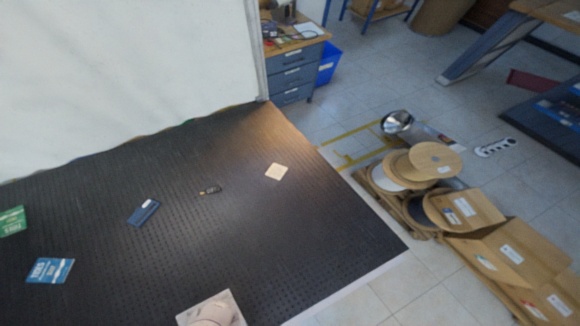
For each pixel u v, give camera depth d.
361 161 1.873
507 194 1.718
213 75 0.989
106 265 0.836
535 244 1.197
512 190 1.735
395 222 1.611
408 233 1.571
